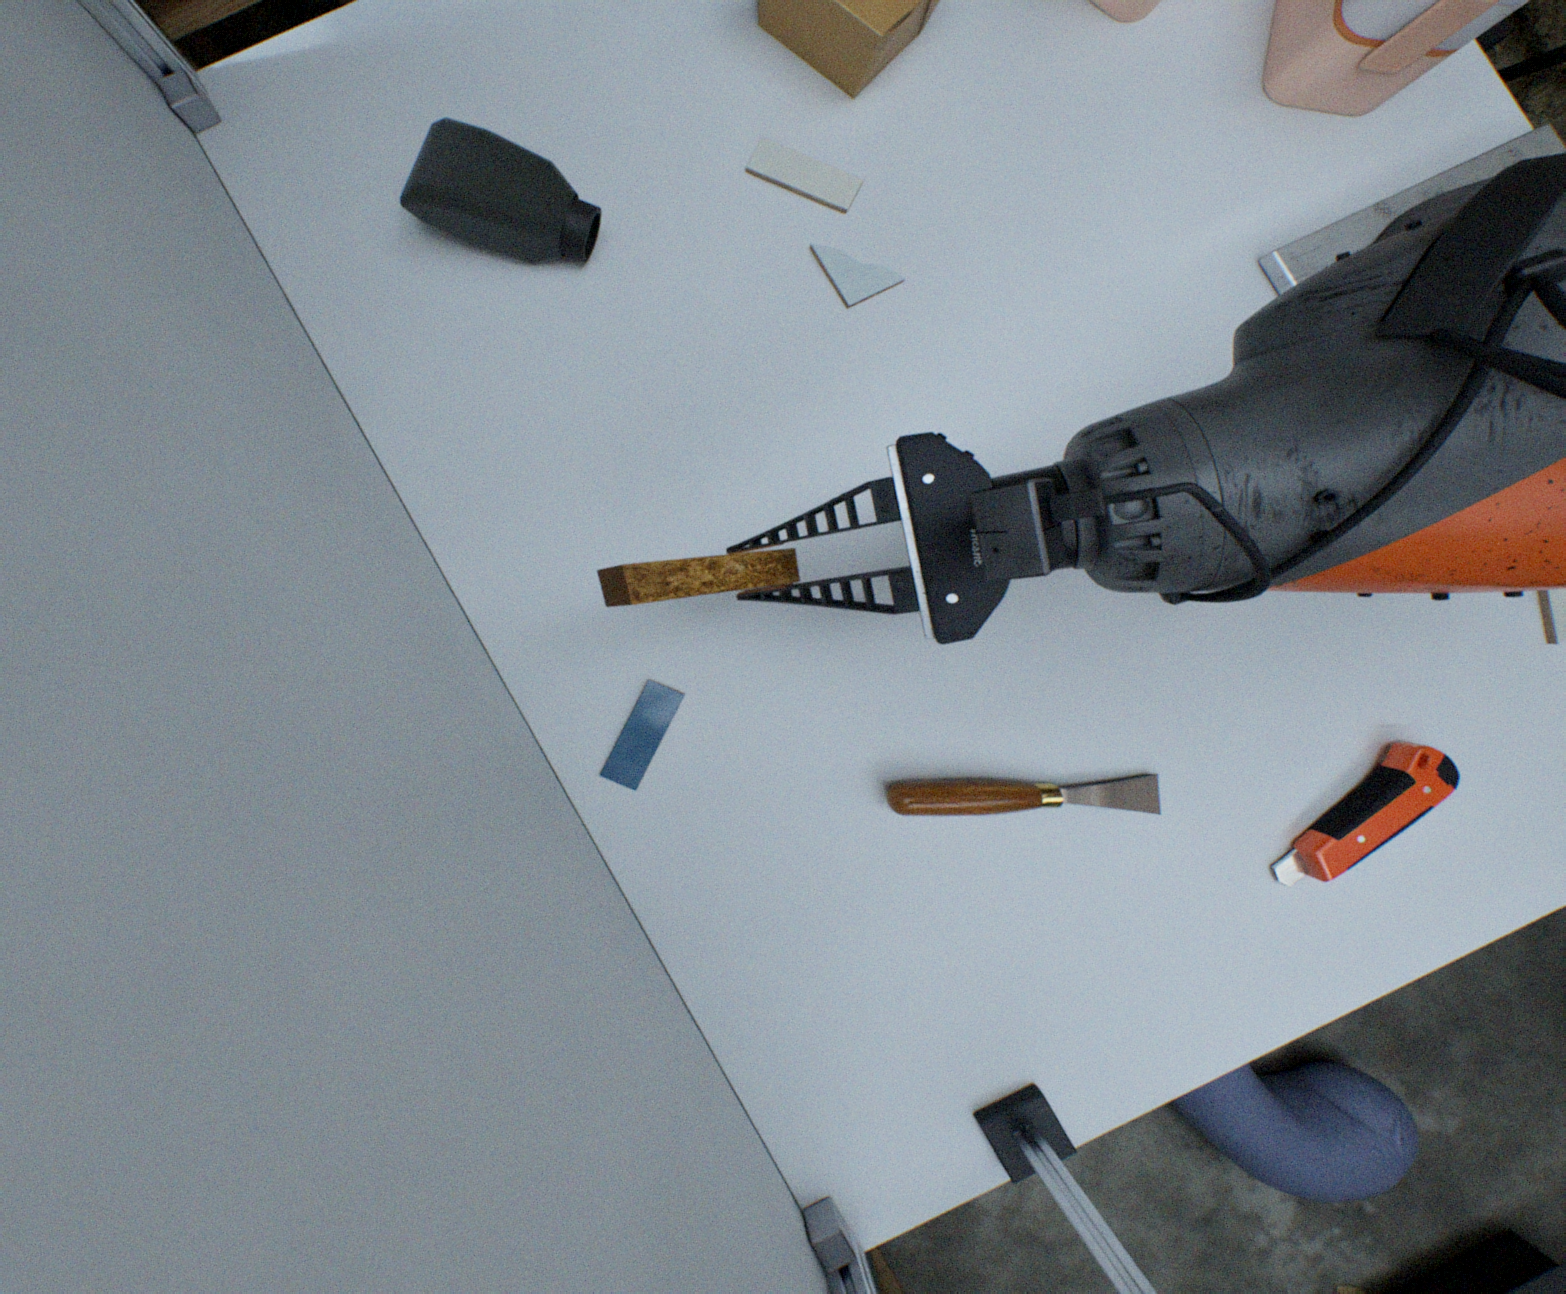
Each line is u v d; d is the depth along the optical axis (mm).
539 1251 199
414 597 409
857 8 447
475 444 499
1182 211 508
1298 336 227
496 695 458
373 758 262
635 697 490
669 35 513
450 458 498
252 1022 151
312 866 197
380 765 264
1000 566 229
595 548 495
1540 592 494
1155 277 506
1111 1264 370
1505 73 928
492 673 477
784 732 489
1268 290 505
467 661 439
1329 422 213
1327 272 223
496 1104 217
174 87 483
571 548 495
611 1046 325
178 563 214
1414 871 486
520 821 373
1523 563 203
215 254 407
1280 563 234
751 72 512
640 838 486
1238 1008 481
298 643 256
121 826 147
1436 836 487
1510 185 185
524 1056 248
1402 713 491
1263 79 512
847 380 502
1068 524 270
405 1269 154
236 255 445
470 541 495
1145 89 512
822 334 503
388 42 513
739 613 493
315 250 505
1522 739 491
